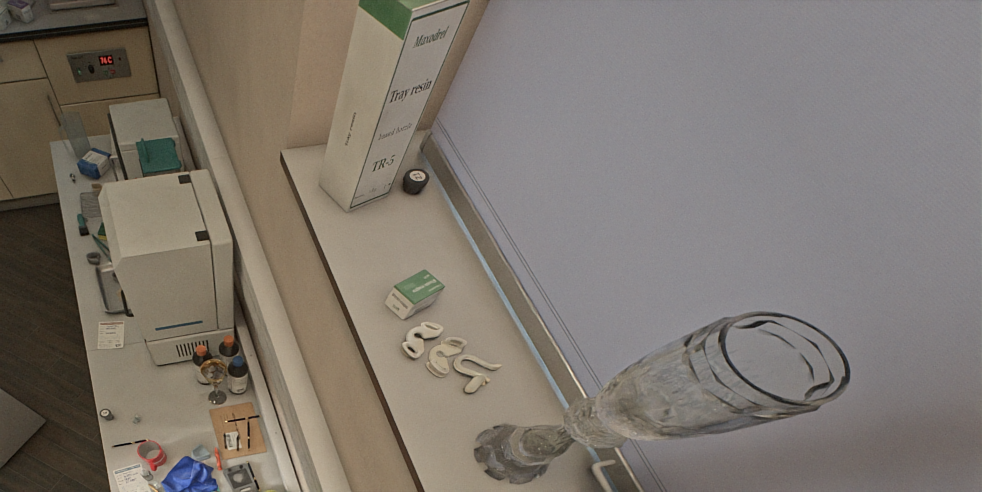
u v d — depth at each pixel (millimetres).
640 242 338
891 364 233
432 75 400
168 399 1208
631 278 352
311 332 671
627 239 347
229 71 746
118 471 1136
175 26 1074
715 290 300
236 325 1244
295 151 568
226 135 896
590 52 338
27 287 2327
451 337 461
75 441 2035
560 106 372
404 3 335
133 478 1130
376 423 512
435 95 540
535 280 443
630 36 310
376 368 460
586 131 356
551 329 440
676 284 322
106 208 836
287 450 1119
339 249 514
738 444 310
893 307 228
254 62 606
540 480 420
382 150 460
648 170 320
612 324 377
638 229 337
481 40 433
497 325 480
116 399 1206
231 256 839
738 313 291
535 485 419
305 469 771
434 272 503
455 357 466
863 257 233
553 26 361
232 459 1150
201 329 1084
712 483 332
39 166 2249
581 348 412
